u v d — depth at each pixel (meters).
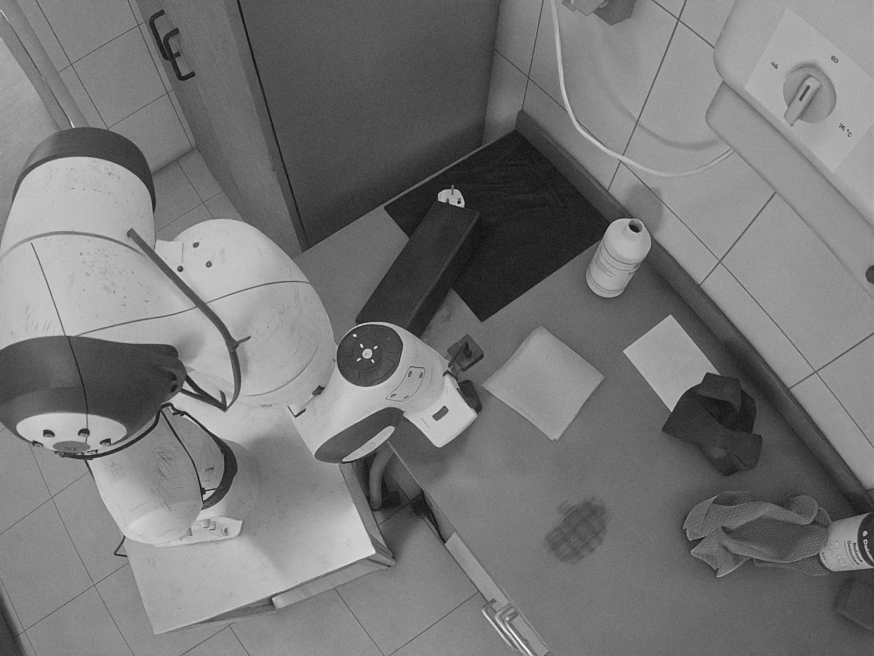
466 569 1.509
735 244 0.902
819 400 0.901
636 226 0.948
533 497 0.943
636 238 0.938
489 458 0.968
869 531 0.748
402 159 1.268
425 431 0.743
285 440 0.964
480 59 1.147
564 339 1.051
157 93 1.952
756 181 0.790
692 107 0.816
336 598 1.644
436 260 1.024
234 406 0.986
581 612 0.868
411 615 1.627
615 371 1.028
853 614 0.812
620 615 0.864
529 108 1.177
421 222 1.077
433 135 1.267
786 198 0.478
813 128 0.395
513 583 0.889
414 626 1.614
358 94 1.018
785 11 0.354
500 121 1.298
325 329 0.469
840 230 0.439
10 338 0.289
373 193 1.302
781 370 0.956
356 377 0.621
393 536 1.719
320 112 0.995
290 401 0.481
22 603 1.582
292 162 1.054
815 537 0.853
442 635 1.604
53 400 0.283
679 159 0.906
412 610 1.633
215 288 0.363
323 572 0.882
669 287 1.094
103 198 0.336
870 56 0.317
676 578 0.885
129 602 1.612
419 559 1.693
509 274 1.100
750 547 0.849
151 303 0.343
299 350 0.431
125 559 1.665
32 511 1.707
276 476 0.941
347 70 0.953
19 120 2.396
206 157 1.967
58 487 1.745
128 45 1.714
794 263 0.808
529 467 0.962
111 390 0.302
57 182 0.326
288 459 0.952
